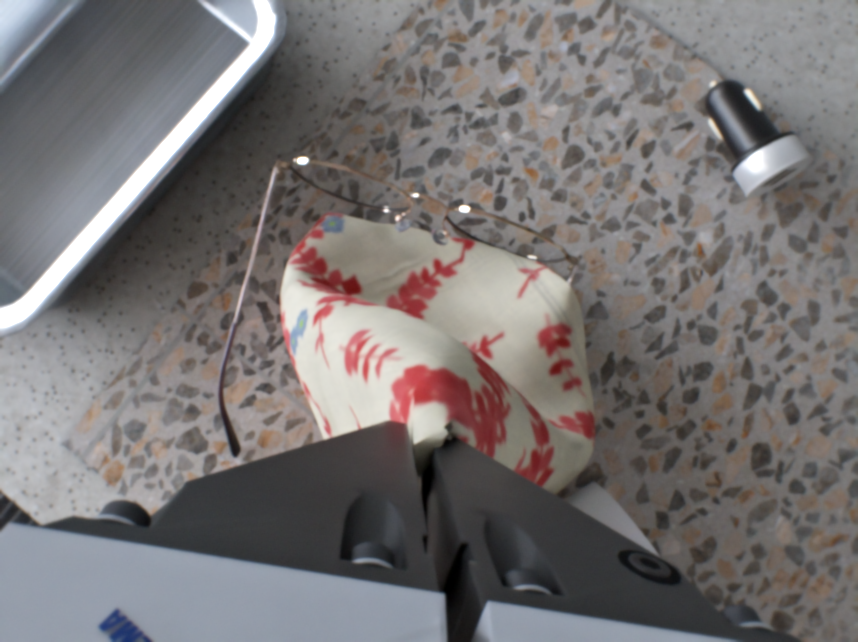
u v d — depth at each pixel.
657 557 0.083
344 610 0.054
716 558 0.264
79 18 0.296
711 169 0.281
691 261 0.277
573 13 0.290
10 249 0.285
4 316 0.249
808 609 0.261
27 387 0.281
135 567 0.053
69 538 0.054
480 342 0.252
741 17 0.293
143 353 0.277
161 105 0.291
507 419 0.160
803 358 0.272
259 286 0.280
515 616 0.058
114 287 0.285
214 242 0.286
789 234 0.278
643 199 0.281
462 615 0.067
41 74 0.294
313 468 0.087
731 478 0.267
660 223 0.279
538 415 0.190
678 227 0.279
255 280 0.280
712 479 0.267
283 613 0.053
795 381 0.271
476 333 0.254
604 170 0.282
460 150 0.284
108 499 0.275
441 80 0.288
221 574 0.055
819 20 0.292
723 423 0.270
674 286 0.276
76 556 0.053
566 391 0.240
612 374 0.273
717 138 0.283
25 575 0.050
